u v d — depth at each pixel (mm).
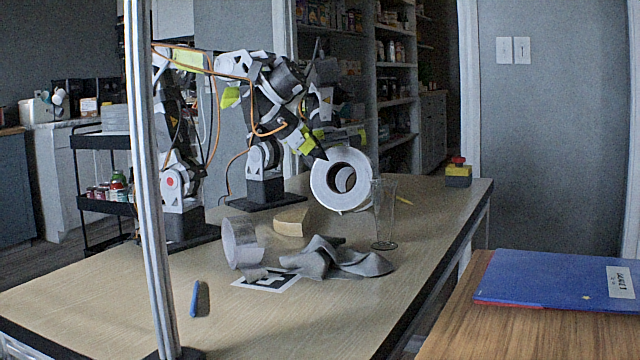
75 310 725
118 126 2827
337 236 1062
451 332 676
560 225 2100
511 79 2081
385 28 4066
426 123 5309
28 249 3560
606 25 1844
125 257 969
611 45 1853
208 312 726
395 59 4450
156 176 534
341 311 717
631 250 1728
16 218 3414
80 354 601
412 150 5125
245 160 2758
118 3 4666
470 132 2193
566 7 1907
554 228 2115
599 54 1885
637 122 1639
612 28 1835
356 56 3936
